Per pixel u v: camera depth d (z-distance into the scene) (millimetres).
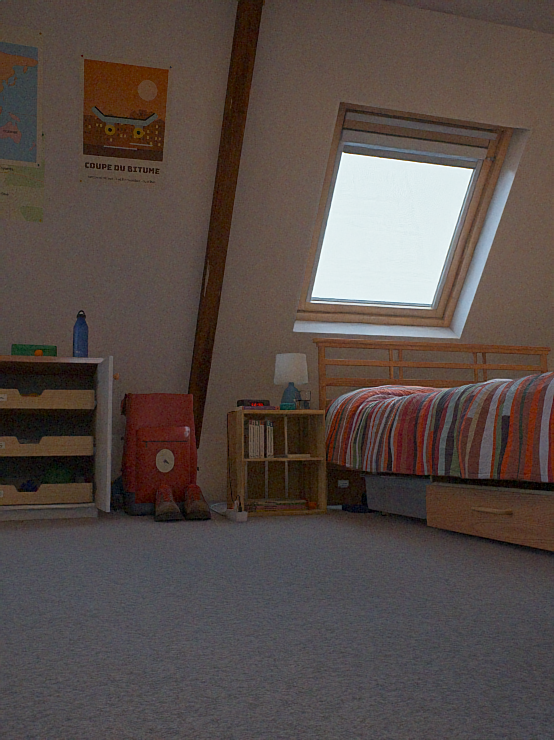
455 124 3882
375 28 3329
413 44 3411
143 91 3219
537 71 3637
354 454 3048
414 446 2570
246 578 1671
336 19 3265
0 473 3939
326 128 3521
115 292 3701
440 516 2476
